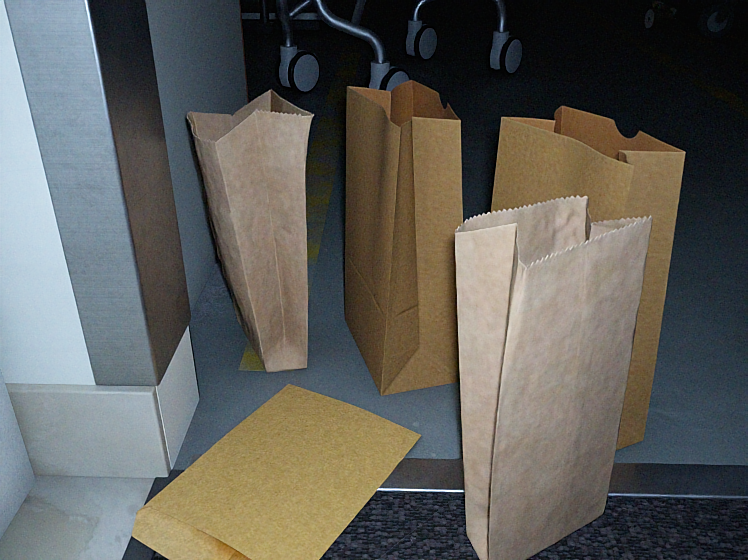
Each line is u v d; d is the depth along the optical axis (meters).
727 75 1.971
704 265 0.962
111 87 0.463
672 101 1.724
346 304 0.819
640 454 0.638
